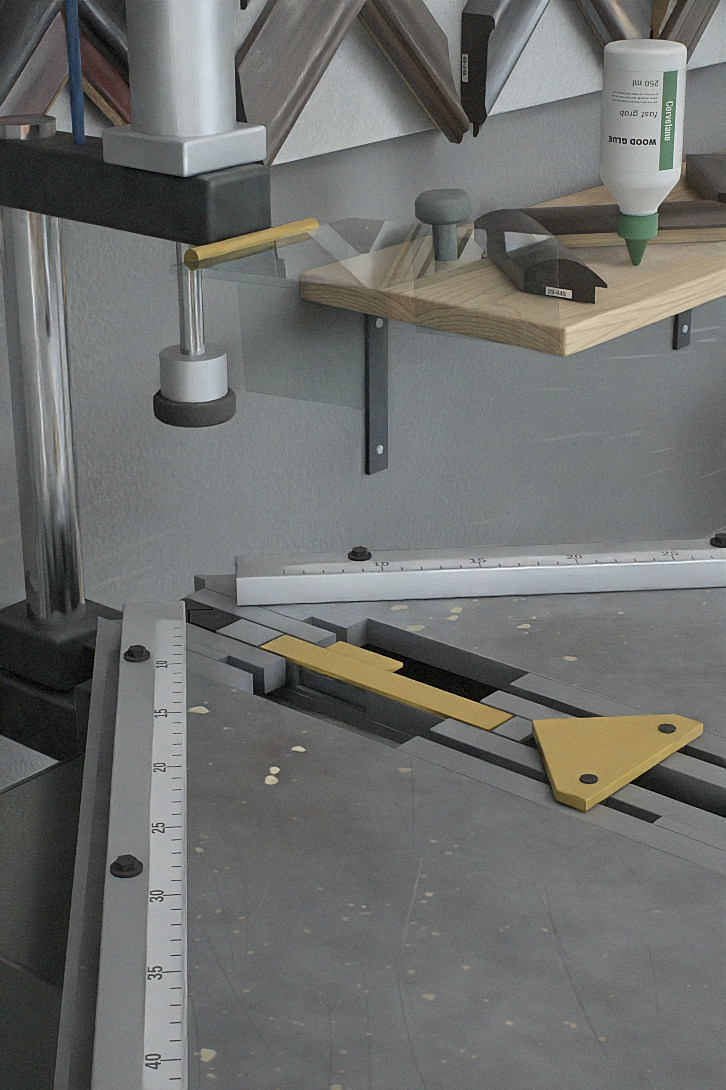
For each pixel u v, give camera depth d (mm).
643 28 1807
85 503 1472
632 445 2040
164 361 965
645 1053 683
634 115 1526
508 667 967
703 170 1829
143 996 688
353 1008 708
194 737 899
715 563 1046
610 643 989
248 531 1618
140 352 1478
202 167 910
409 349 1722
